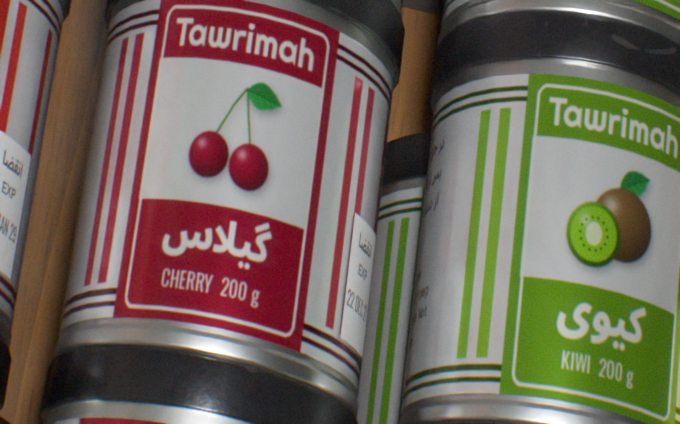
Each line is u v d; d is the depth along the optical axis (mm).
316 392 450
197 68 460
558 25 475
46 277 716
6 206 457
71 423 447
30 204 473
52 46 479
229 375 439
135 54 469
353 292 465
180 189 451
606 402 451
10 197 459
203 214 449
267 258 449
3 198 456
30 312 712
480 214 470
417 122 758
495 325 458
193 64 460
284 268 450
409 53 765
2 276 456
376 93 480
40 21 472
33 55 469
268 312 446
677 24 485
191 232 448
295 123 459
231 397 438
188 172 452
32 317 711
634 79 474
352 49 473
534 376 452
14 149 460
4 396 462
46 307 713
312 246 456
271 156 455
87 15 745
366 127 475
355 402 468
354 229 467
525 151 469
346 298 462
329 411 453
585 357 453
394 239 556
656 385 459
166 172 454
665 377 461
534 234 462
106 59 482
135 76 467
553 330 455
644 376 457
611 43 474
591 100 471
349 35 473
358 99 472
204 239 447
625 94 472
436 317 471
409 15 769
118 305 448
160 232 449
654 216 468
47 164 727
